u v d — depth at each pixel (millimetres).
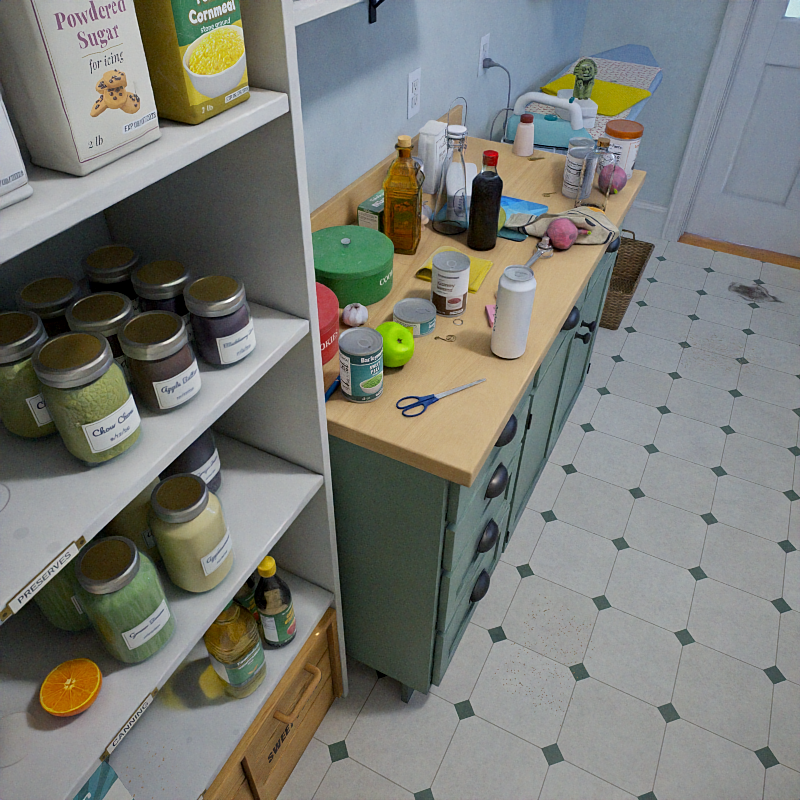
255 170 822
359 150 1628
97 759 807
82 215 547
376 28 1526
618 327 2899
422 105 1861
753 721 1675
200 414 788
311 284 906
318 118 1431
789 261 3368
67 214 534
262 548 1032
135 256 865
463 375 1235
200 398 809
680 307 3052
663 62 3063
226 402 816
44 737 821
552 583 1963
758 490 2242
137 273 836
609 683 1742
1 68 521
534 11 2445
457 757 1602
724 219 3442
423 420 1143
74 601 874
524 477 1866
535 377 1508
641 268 3151
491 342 1277
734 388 2633
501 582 1963
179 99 641
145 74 589
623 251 3149
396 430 1124
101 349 670
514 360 1270
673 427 2463
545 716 1677
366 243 1416
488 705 1695
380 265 1356
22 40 494
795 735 1652
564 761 1599
